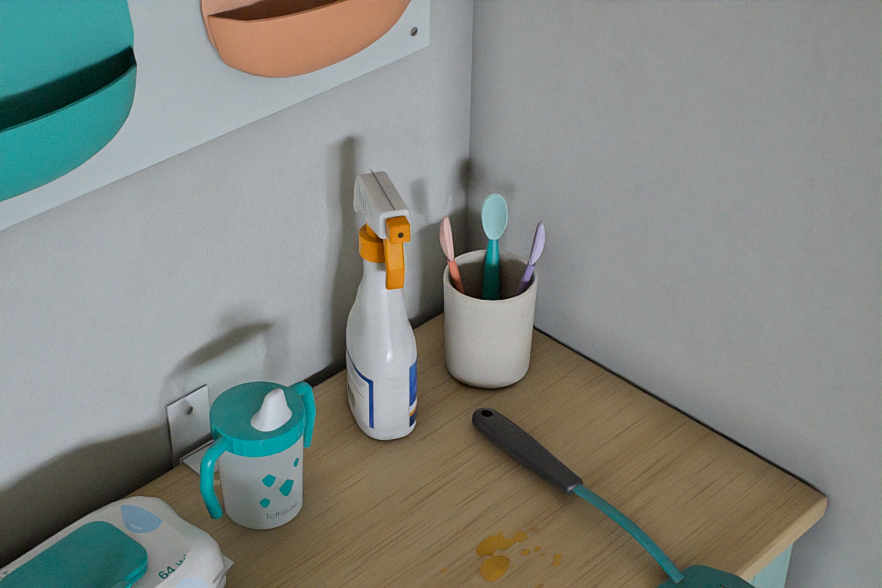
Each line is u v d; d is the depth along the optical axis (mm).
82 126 958
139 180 1094
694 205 1194
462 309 1271
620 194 1247
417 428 1272
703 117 1151
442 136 1325
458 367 1311
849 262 1107
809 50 1058
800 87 1076
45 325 1087
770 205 1139
